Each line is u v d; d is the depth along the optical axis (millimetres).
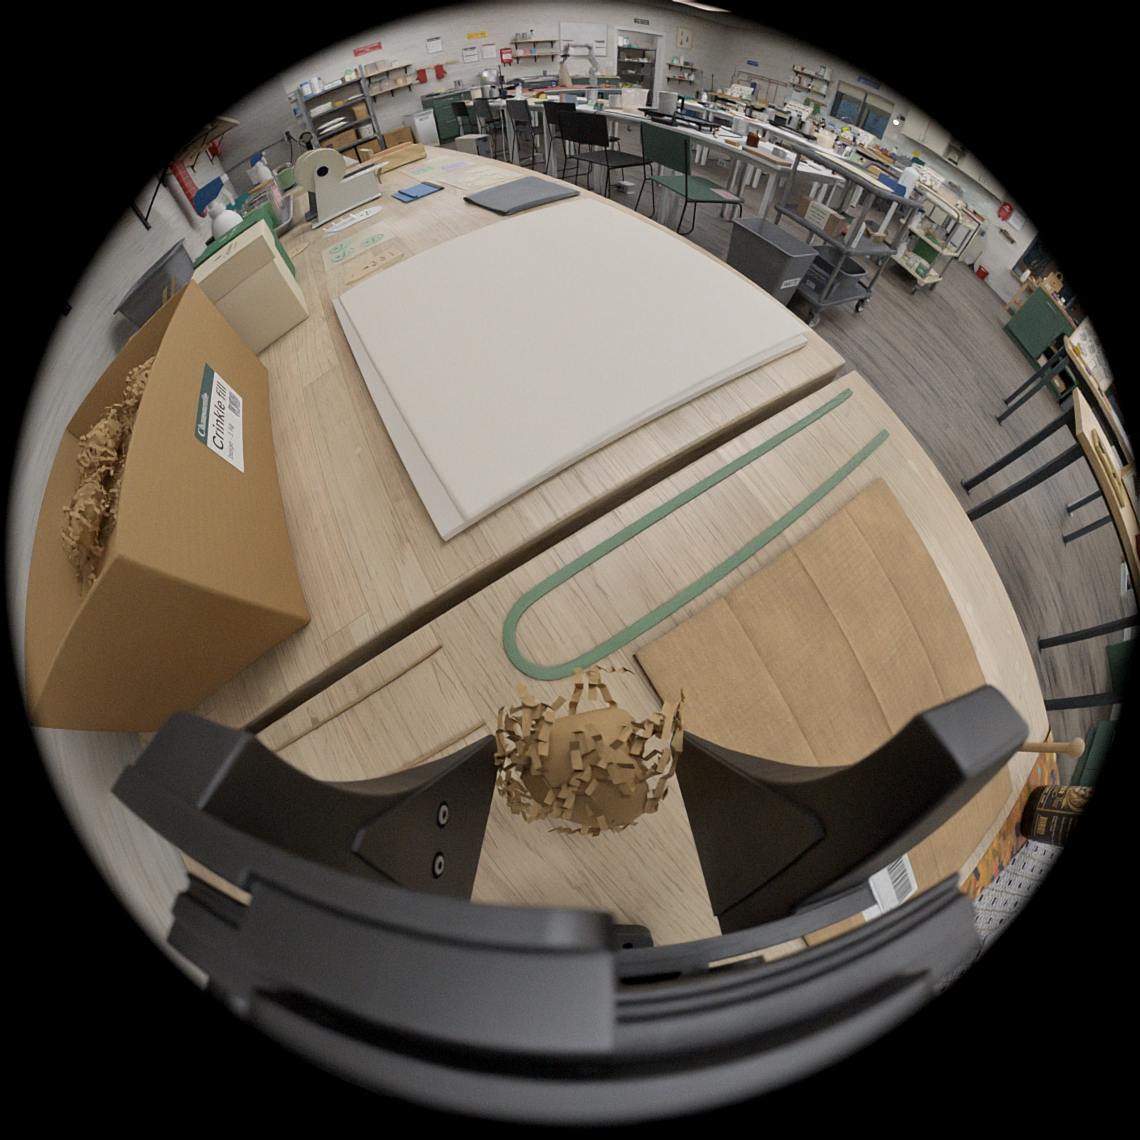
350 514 224
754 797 64
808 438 236
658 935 144
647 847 163
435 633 201
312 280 334
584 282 279
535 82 2558
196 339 152
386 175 495
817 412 242
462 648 198
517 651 196
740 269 1332
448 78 2236
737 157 1060
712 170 2409
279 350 288
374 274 319
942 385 1448
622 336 255
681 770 116
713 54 2427
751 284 297
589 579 208
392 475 232
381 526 221
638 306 267
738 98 2447
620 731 120
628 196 2013
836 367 264
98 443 131
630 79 3974
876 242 1108
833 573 202
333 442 243
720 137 1083
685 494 221
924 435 1316
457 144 2269
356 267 327
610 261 292
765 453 232
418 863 59
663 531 216
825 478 226
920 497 222
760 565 209
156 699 139
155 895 87
